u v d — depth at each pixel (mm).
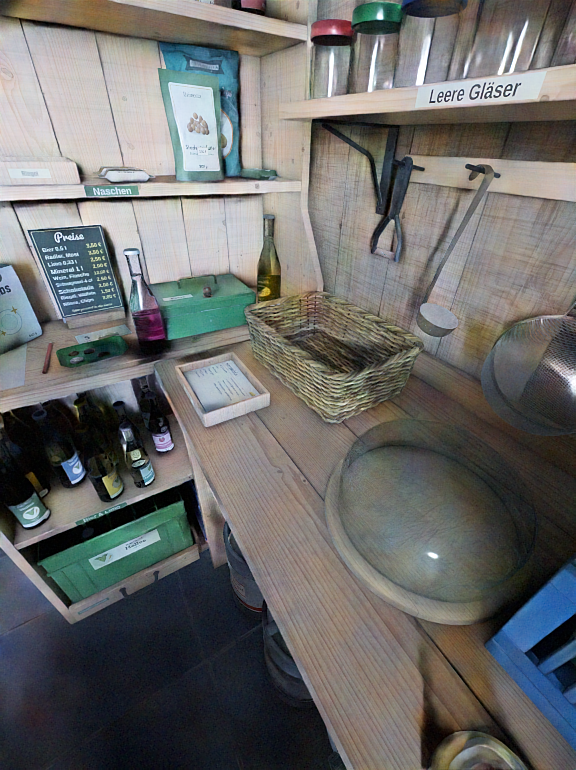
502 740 283
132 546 1078
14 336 770
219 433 571
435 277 560
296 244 936
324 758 879
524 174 459
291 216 918
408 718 292
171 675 1006
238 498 467
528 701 303
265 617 814
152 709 945
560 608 253
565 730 280
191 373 684
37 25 637
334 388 534
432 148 575
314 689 306
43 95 687
